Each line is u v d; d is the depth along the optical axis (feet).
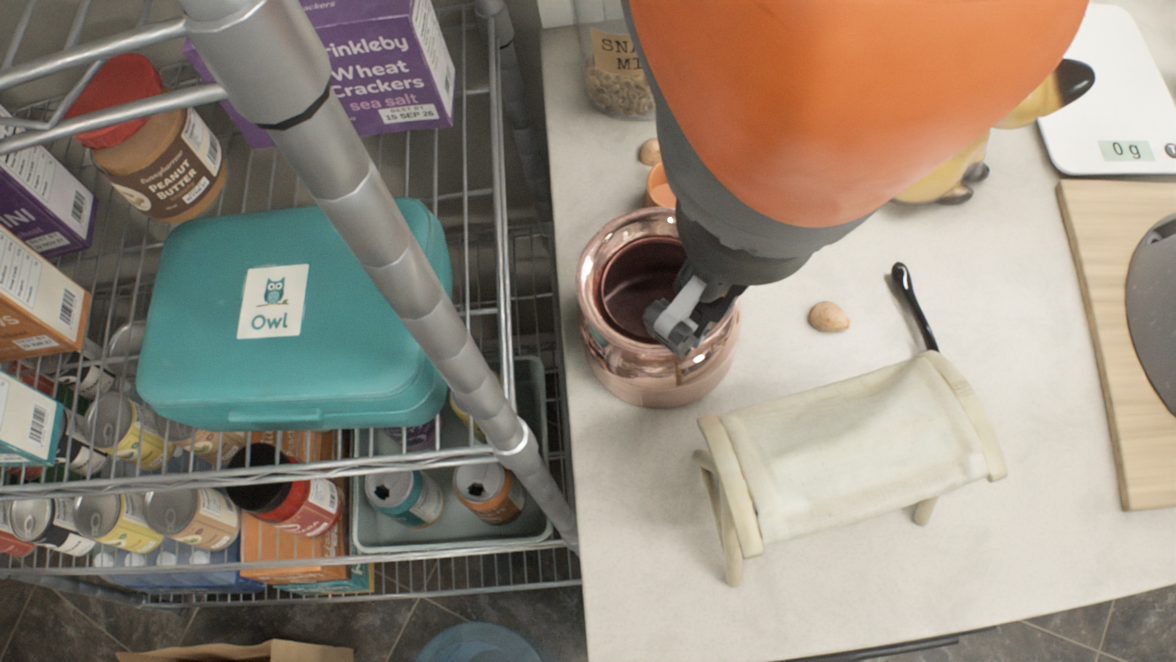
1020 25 0.559
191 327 1.754
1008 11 0.545
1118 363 1.965
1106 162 2.187
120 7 2.323
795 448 1.513
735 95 0.682
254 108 0.720
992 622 1.809
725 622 1.885
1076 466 1.925
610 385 2.045
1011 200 2.234
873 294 2.165
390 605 4.909
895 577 1.880
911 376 1.591
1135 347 1.964
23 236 2.098
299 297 1.748
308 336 1.713
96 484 1.935
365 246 0.987
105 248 3.630
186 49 1.879
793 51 0.589
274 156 2.267
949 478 1.444
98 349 3.474
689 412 2.093
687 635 1.883
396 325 1.701
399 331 1.695
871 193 0.814
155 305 1.790
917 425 1.493
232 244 1.828
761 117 0.680
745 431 1.588
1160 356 1.881
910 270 2.181
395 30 1.875
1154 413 1.902
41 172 1.993
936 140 0.687
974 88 0.612
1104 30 2.381
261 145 2.270
